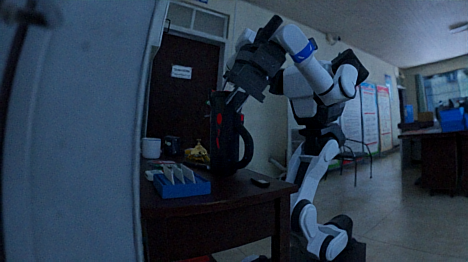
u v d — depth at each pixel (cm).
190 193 42.3
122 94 22.8
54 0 11.6
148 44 25.8
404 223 135.8
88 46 21.0
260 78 59.0
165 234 33.0
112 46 23.0
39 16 13.0
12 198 10.5
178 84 254.7
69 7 19.8
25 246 9.6
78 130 18.3
